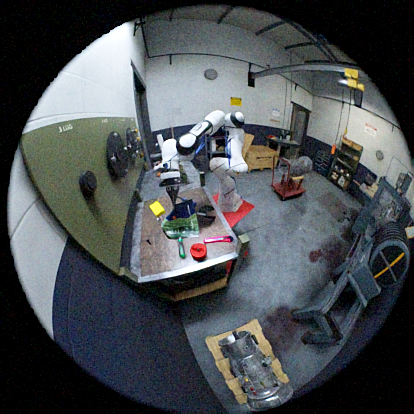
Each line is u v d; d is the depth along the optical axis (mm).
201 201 904
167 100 1949
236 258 603
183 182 608
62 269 120
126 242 579
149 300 562
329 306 455
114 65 236
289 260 1386
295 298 994
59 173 144
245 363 361
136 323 322
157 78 1462
